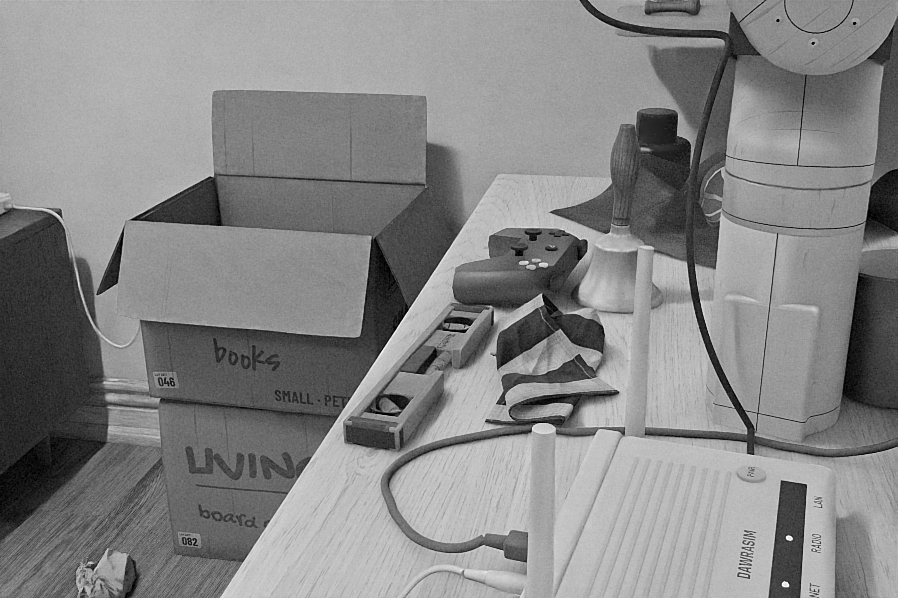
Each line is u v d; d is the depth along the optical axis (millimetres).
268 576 554
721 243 689
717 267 700
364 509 614
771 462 589
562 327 807
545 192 1283
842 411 724
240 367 1656
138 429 2201
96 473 2096
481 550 574
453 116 1834
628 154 879
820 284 652
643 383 616
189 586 1743
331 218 1860
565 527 531
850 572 551
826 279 652
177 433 1732
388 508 608
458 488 635
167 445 1746
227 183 1885
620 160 882
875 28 578
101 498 2007
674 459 594
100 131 1988
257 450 1711
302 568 560
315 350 1612
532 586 410
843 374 697
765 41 602
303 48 1846
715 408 705
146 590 1734
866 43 582
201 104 1925
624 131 877
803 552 508
